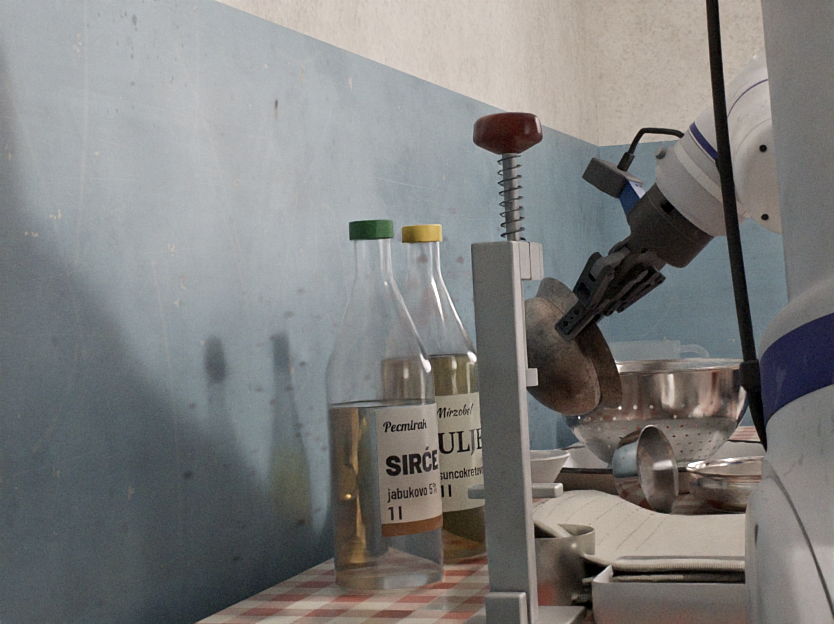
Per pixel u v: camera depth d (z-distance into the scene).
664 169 1.376
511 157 1.000
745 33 2.577
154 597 1.089
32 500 0.950
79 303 1.015
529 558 0.950
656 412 1.583
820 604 0.509
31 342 0.959
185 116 1.175
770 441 0.599
